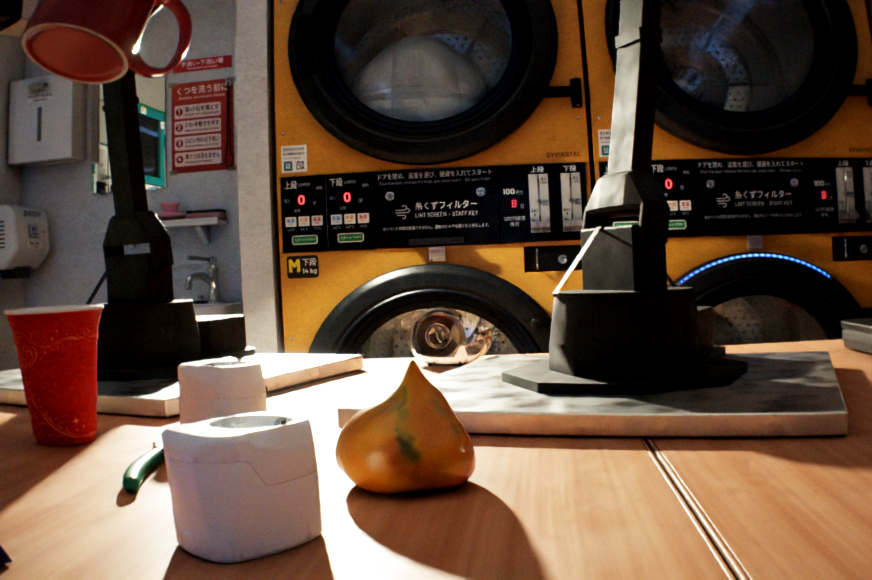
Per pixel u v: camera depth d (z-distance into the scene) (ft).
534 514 1.398
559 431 2.019
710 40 9.635
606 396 2.222
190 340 3.203
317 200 7.703
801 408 1.855
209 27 8.916
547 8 7.312
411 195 7.624
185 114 8.966
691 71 9.733
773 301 9.723
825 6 7.063
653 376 2.339
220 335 3.562
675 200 7.424
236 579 1.119
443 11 9.700
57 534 1.301
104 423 2.384
